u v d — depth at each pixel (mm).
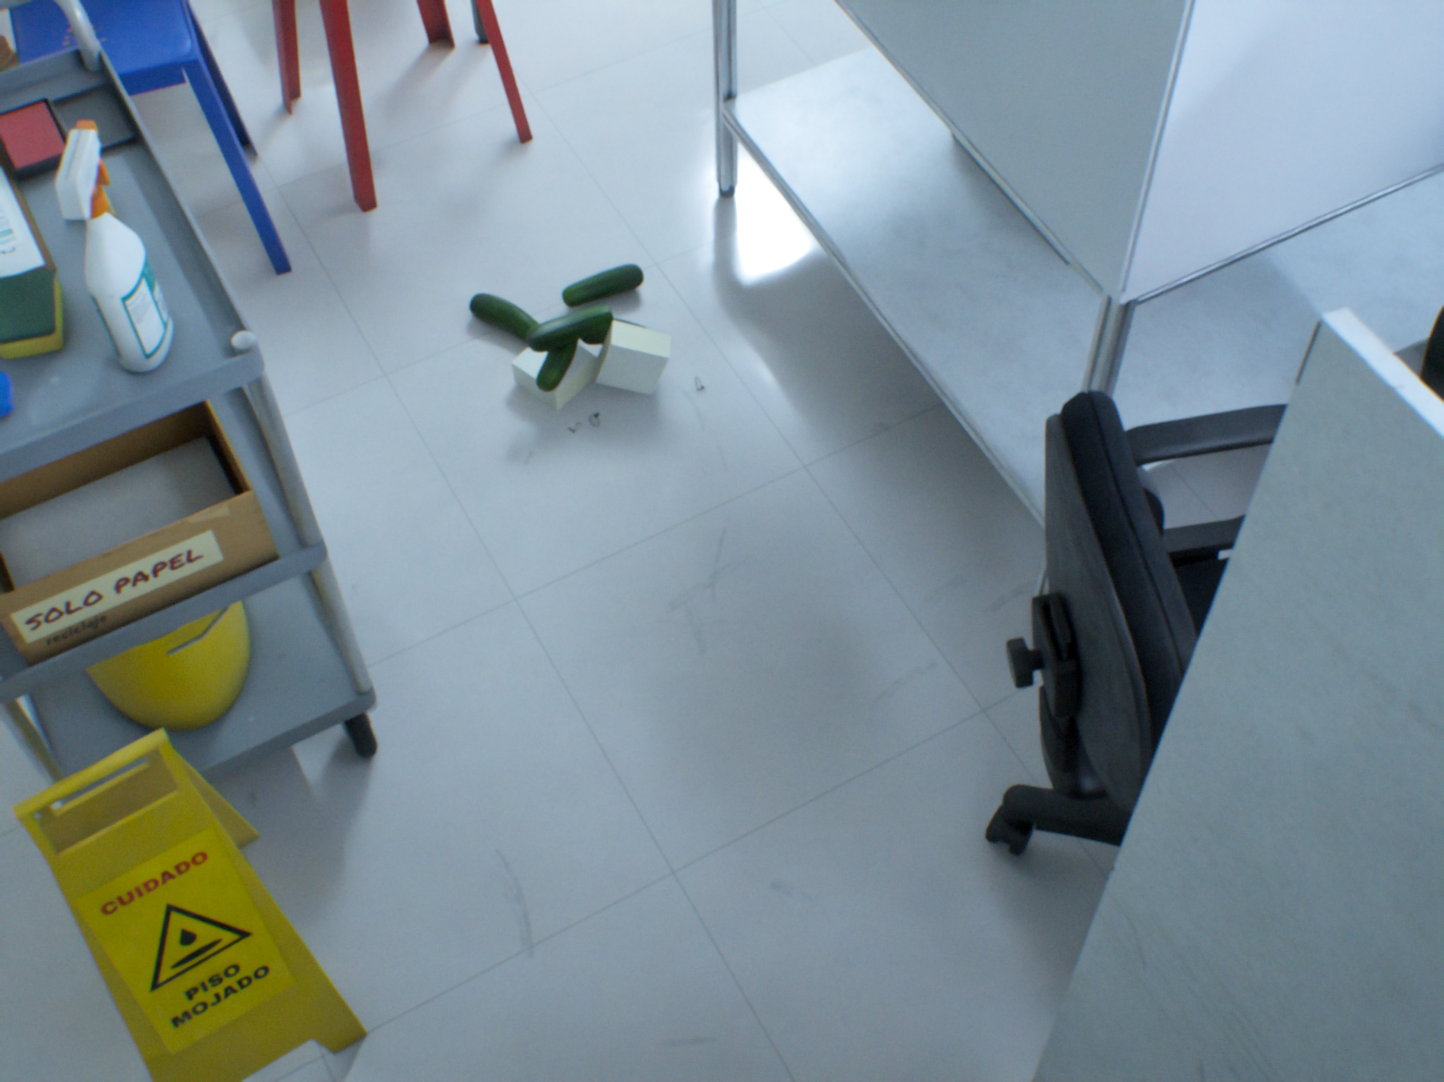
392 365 2980
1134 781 1764
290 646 2474
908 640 2655
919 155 2946
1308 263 2797
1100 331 2184
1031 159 2136
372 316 3046
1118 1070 1932
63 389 1846
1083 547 1671
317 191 3228
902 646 2649
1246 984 1561
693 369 2973
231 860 2029
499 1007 2322
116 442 2170
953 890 2417
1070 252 2152
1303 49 1895
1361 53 1956
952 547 2755
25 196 2017
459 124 3334
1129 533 1637
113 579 2010
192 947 2061
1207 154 1950
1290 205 2119
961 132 2311
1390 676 1178
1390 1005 1352
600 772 2526
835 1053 2285
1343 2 1868
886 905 2405
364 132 3088
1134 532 1638
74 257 1959
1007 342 2701
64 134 2054
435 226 3174
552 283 3091
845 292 3076
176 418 2193
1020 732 2562
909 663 2631
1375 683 1197
